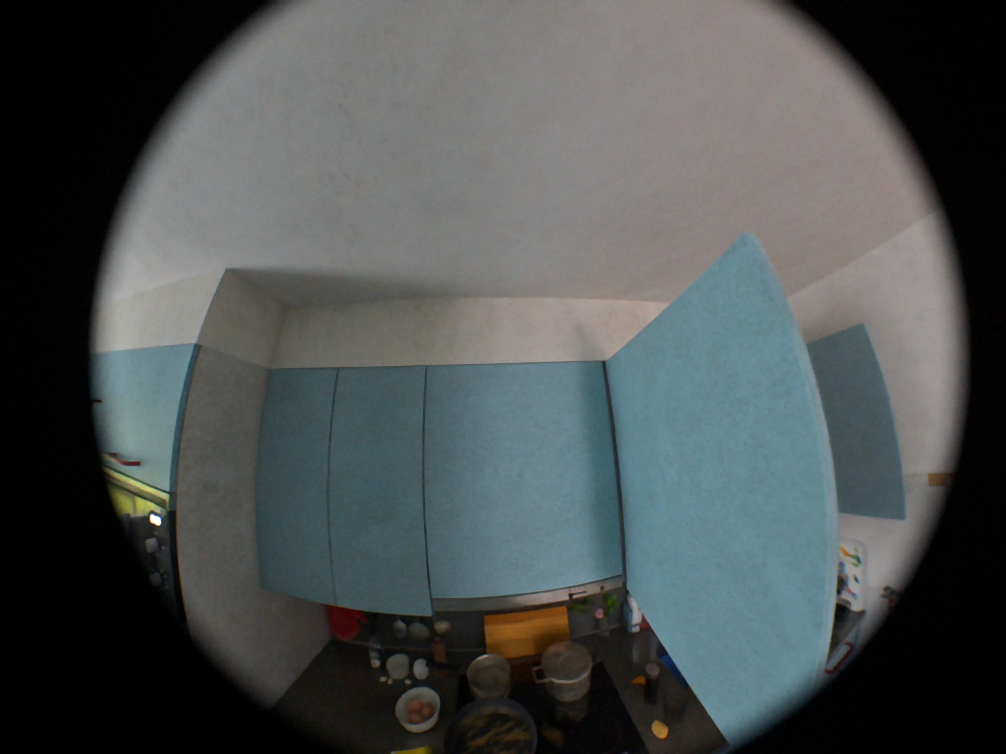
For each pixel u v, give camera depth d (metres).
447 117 0.265
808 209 0.371
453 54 0.185
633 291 0.801
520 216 0.474
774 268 0.626
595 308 0.833
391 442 0.609
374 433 0.609
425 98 0.233
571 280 0.725
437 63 0.192
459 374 0.696
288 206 0.335
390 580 0.484
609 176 0.382
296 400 0.596
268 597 0.392
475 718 0.349
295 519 0.487
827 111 0.166
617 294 0.819
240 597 0.306
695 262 0.632
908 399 0.342
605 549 0.584
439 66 0.196
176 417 0.283
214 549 0.294
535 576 0.541
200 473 0.321
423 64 0.189
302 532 0.479
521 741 0.281
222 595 0.260
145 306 0.329
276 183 0.282
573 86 0.234
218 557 0.296
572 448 0.669
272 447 0.537
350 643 0.560
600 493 0.636
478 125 0.284
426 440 0.625
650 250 0.589
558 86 0.235
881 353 0.441
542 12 0.146
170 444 0.261
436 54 0.181
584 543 0.585
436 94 0.231
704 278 0.294
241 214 0.306
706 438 0.306
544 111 0.270
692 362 0.339
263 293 0.571
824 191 0.311
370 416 0.621
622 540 0.615
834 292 0.606
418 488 0.581
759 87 0.181
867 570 0.332
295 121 0.203
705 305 0.299
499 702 0.402
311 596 0.418
